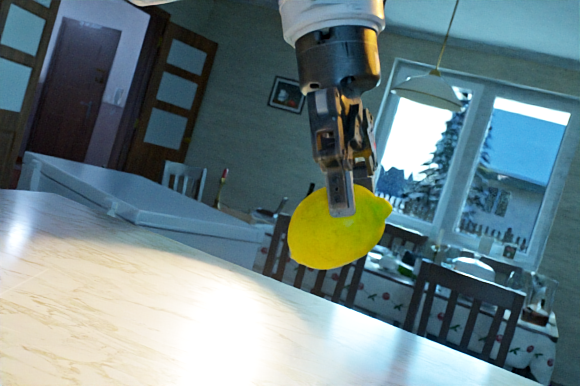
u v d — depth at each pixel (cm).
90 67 824.9
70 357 64.0
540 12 393.5
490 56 507.6
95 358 65.7
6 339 63.7
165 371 67.8
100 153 808.2
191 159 606.0
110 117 806.3
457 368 106.5
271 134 575.9
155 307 89.5
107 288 91.6
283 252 259.6
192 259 129.8
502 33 461.4
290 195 564.5
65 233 118.5
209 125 601.2
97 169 278.1
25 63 412.1
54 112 841.6
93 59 824.0
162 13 542.8
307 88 55.3
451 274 241.2
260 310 105.4
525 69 496.7
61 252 103.9
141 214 200.1
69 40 840.8
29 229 113.1
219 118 597.6
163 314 87.4
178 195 272.4
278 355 84.7
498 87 515.0
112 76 809.9
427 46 527.5
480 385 100.2
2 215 117.7
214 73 603.2
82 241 116.2
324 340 98.9
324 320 111.9
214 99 601.2
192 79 581.4
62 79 841.3
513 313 231.2
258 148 579.8
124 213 204.8
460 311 270.8
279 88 575.5
